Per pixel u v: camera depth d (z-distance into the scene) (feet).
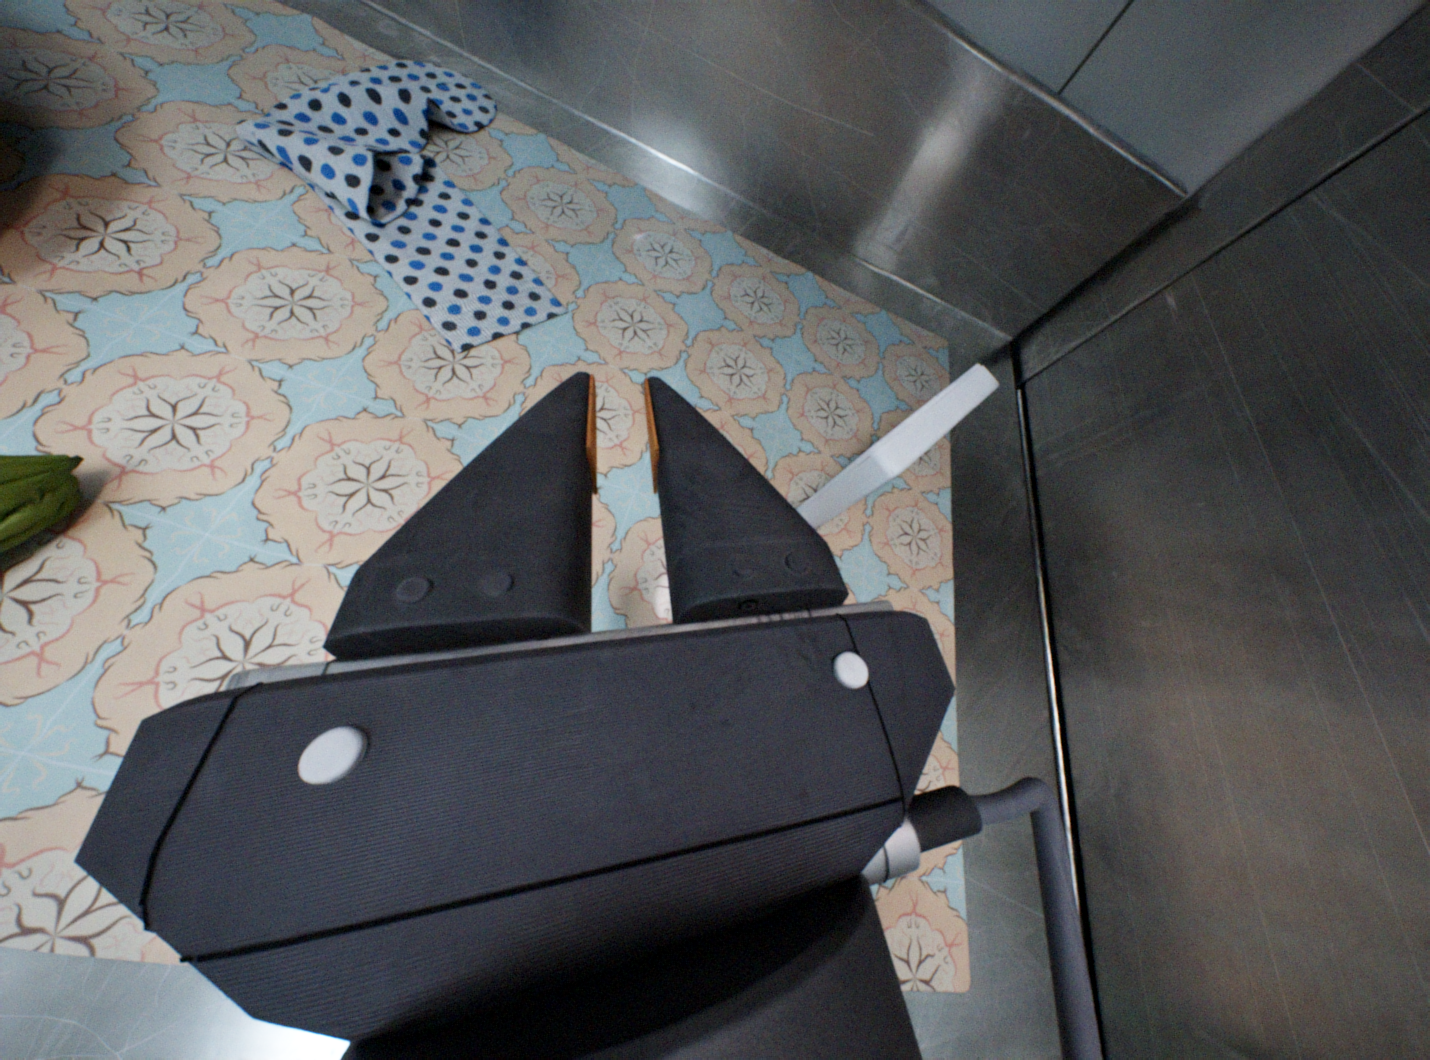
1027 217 1.098
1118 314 1.098
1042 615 1.030
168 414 0.598
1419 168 0.661
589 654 0.169
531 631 0.201
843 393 1.067
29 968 0.409
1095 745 0.841
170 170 0.719
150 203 0.690
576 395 0.330
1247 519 0.727
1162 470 0.878
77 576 0.512
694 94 1.024
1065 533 1.043
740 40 0.921
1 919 0.412
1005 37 0.881
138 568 0.531
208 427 0.608
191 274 0.672
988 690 0.892
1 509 0.461
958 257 1.228
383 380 0.707
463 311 0.794
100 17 0.776
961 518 1.050
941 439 1.128
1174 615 0.784
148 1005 0.423
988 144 0.984
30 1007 0.402
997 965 0.701
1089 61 0.884
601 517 0.749
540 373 0.808
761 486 0.282
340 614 0.174
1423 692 0.522
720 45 0.935
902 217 1.166
